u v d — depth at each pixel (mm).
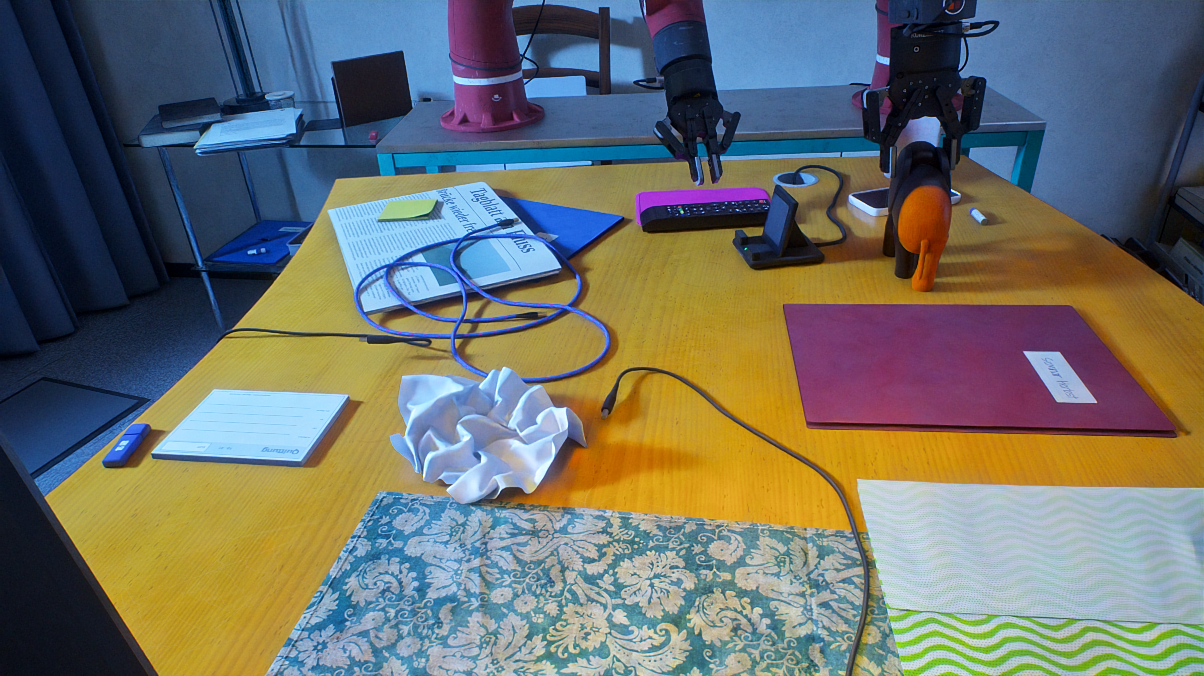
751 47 2174
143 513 667
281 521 650
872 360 806
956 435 704
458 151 1477
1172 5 1954
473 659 523
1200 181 2146
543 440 689
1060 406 724
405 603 567
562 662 518
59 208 2476
